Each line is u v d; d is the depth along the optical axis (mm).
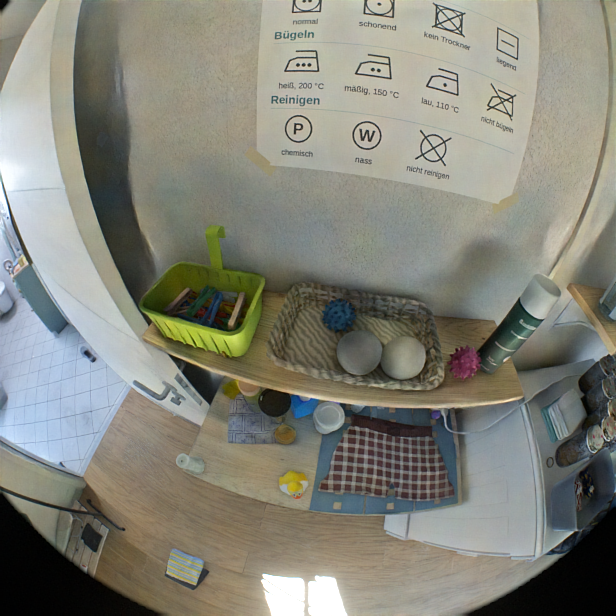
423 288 403
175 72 257
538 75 158
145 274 552
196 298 377
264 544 531
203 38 223
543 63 142
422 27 179
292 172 330
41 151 159
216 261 382
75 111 297
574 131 175
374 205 336
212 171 349
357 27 198
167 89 274
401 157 284
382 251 377
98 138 335
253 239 411
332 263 409
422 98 236
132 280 590
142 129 319
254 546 508
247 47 232
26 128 140
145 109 296
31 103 113
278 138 303
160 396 486
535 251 309
